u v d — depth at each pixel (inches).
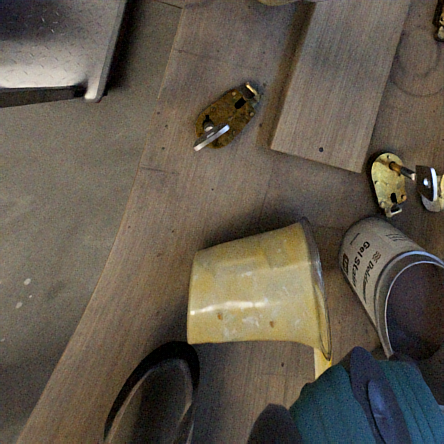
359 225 14.40
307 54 13.21
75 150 42.98
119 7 38.73
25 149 41.68
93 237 43.86
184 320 12.74
